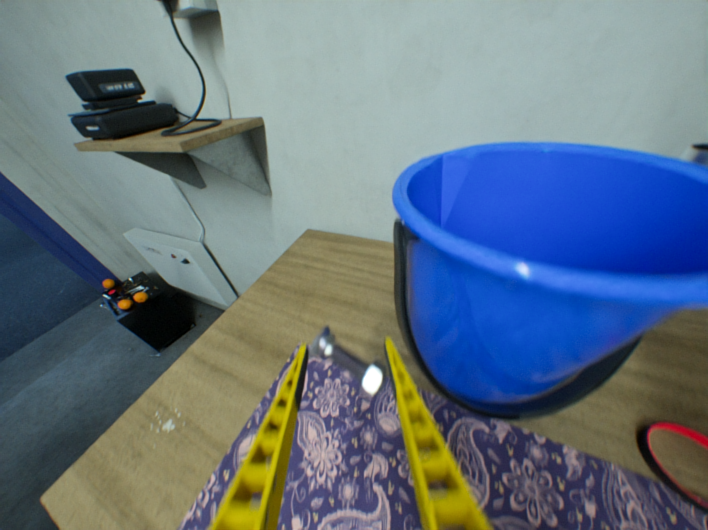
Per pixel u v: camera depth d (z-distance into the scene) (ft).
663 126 1.029
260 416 1.067
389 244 1.973
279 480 0.330
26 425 3.950
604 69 0.995
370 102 1.439
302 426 1.021
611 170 0.812
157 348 4.765
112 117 1.591
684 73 0.922
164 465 0.971
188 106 2.037
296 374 0.477
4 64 2.753
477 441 0.914
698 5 0.823
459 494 0.277
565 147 0.893
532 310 0.525
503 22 1.025
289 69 1.507
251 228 2.849
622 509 0.745
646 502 0.751
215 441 1.016
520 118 1.205
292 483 0.882
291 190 2.178
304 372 0.511
